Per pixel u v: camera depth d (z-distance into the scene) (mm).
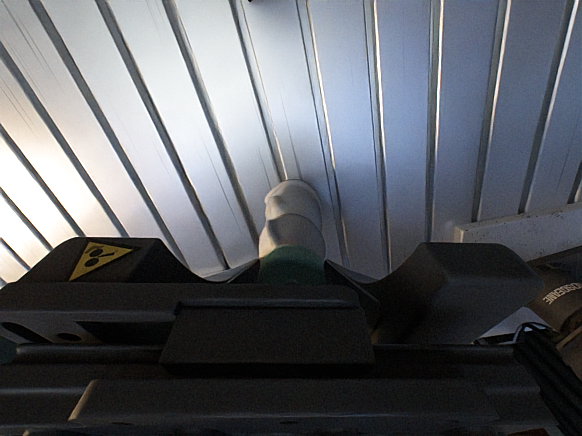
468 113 222
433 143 239
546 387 924
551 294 250
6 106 221
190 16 190
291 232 144
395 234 285
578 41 196
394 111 222
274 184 256
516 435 659
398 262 304
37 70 208
